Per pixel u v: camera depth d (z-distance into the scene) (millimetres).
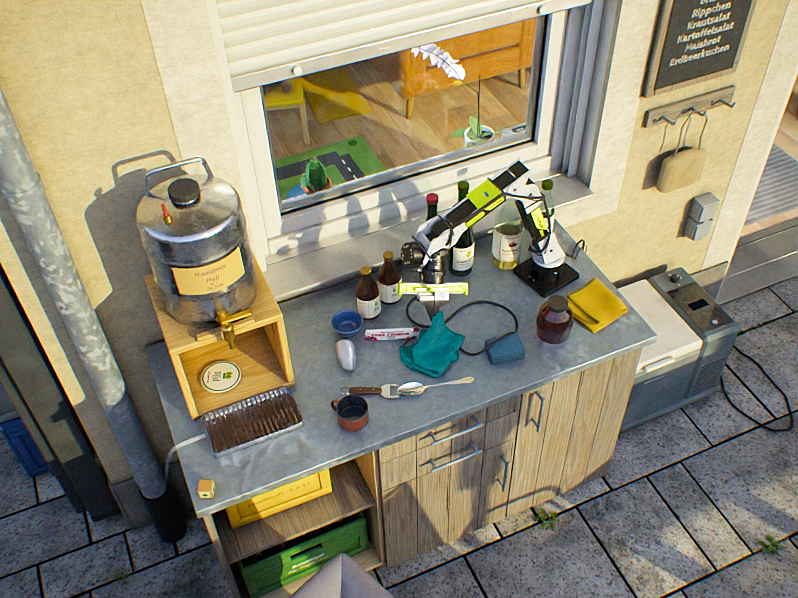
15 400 2442
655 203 2953
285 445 2147
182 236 1835
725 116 2794
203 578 2814
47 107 1819
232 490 2060
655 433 3176
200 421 2203
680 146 2801
